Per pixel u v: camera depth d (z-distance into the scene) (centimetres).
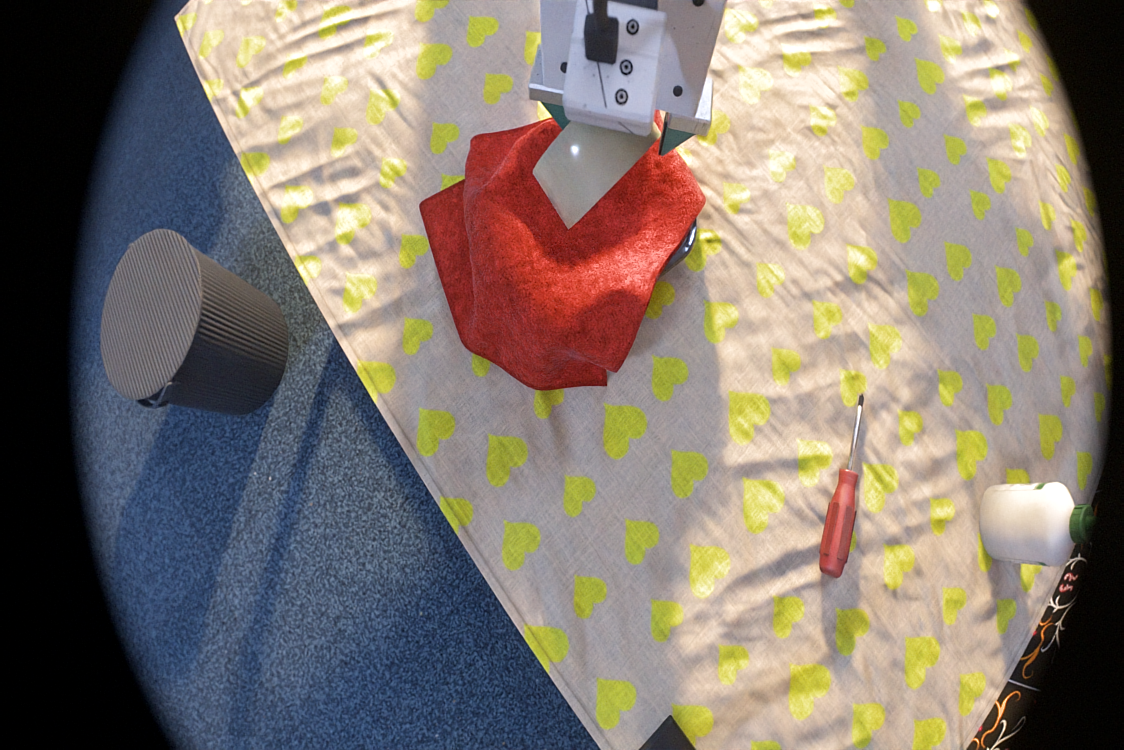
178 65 137.4
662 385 48.5
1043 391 48.8
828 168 52.9
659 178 45.1
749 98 54.3
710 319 49.7
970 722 42.6
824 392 48.5
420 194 51.7
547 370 45.8
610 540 45.8
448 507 46.2
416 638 109.7
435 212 50.9
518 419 47.7
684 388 48.4
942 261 51.2
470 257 45.3
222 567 111.3
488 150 51.3
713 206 51.9
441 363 48.6
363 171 52.2
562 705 107.7
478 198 44.1
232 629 108.8
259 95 54.0
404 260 50.4
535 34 55.5
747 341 49.3
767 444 47.6
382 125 53.2
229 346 98.1
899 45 56.3
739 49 55.5
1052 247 52.0
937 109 54.8
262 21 56.0
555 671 43.7
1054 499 36.9
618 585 45.1
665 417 47.9
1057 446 47.7
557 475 46.8
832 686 43.6
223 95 54.1
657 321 49.6
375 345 48.8
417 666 108.6
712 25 23.6
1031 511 39.0
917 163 53.3
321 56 54.9
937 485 47.0
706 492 46.7
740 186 52.3
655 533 46.0
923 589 45.1
